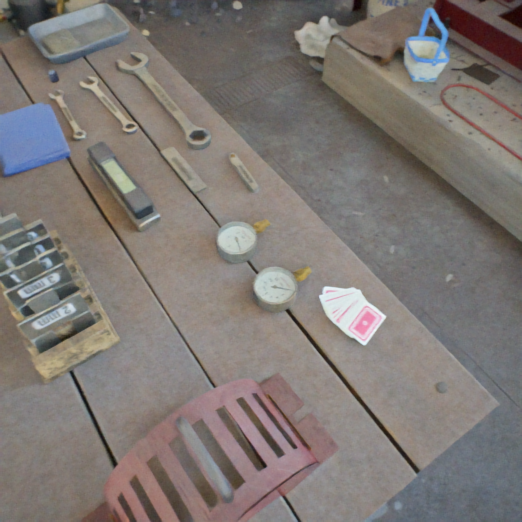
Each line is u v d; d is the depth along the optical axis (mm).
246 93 2367
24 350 673
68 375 652
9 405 629
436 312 1665
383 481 572
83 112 966
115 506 512
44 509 559
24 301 634
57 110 971
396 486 569
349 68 2206
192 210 816
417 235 1856
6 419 619
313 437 598
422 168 2061
